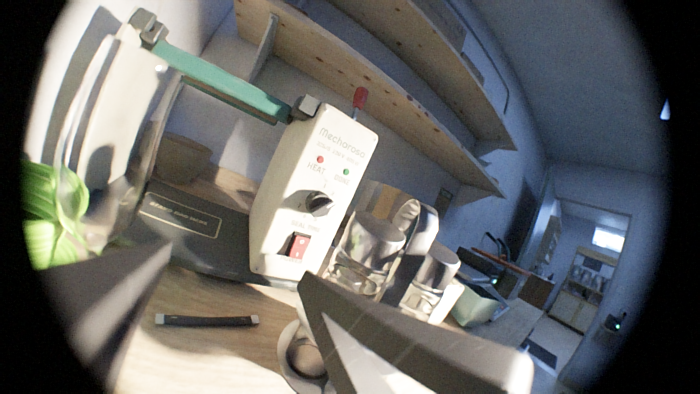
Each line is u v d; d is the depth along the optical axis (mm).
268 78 604
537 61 1094
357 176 282
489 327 367
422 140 792
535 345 1669
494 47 1149
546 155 2112
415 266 147
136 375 66
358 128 269
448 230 1181
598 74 788
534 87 1337
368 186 774
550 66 1048
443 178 1062
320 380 144
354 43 708
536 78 1240
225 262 229
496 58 1174
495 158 1326
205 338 133
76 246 110
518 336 344
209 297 184
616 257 2412
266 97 237
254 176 642
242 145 608
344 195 278
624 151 1061
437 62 715
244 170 624
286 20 386
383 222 178
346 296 58
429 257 149
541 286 2559
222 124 569
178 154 380
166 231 211
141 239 168
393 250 146
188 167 410
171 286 164
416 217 723
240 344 148
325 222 272
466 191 1105
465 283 409
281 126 654
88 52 137
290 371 142
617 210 1194
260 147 635
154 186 293
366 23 677
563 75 1027
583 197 1596
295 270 264
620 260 1014
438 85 861
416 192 982
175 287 167
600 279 2463
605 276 2488
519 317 479
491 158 1294
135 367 70
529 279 2803
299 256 252
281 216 242
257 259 237
